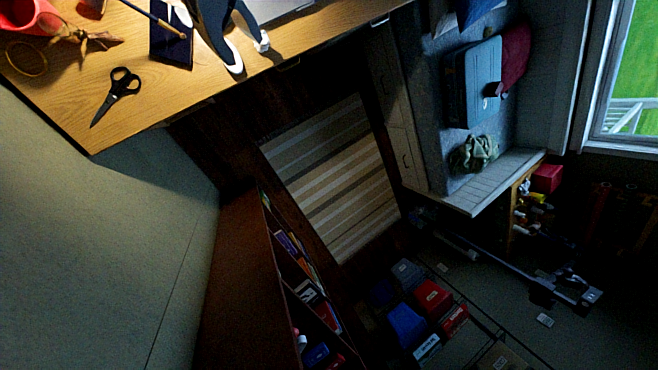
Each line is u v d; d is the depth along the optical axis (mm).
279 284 543
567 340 1520
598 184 1541
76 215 419
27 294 285
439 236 2486
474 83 1142
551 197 1910
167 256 589
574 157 1592
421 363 1653
